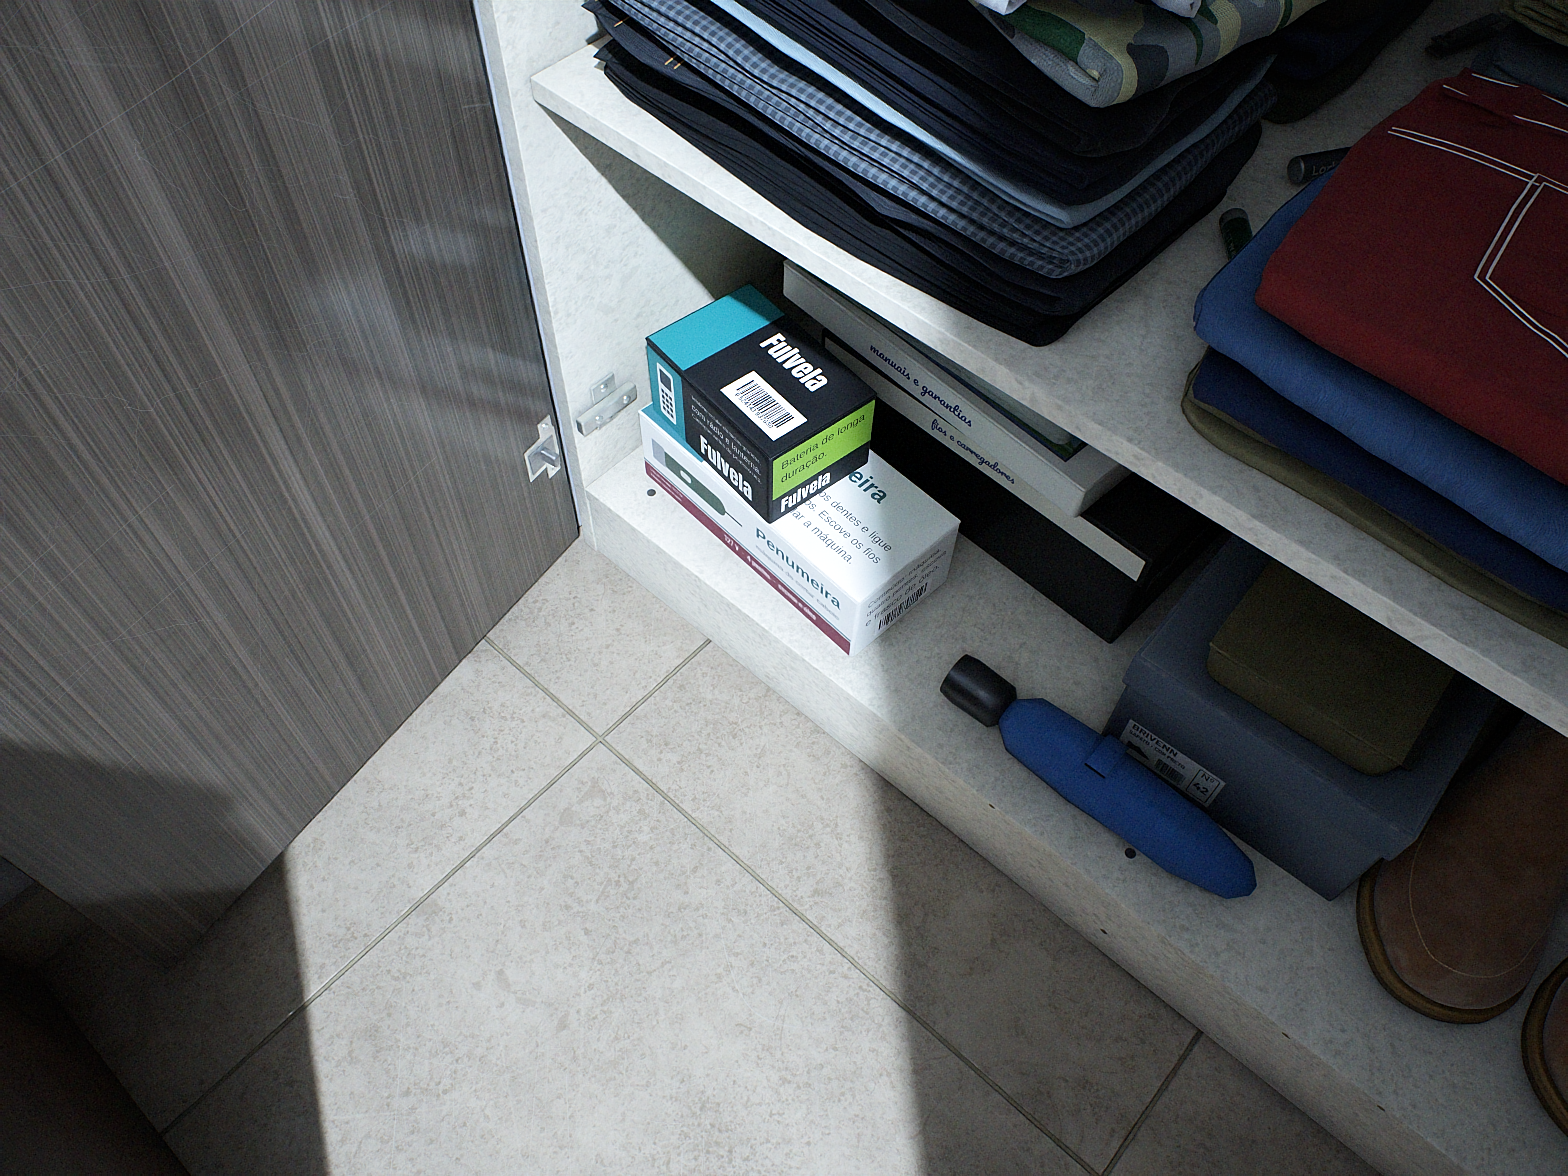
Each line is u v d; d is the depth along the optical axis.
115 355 0.550
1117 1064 0.835
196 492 0.631
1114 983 0.867
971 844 0.915
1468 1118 0.730
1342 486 0.525
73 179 0.494
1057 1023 0.850
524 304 0.805
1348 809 0.726
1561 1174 0.714
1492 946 0.740
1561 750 0.760
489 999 0.850
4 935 0.811
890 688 0.894
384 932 0.877
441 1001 0.849
